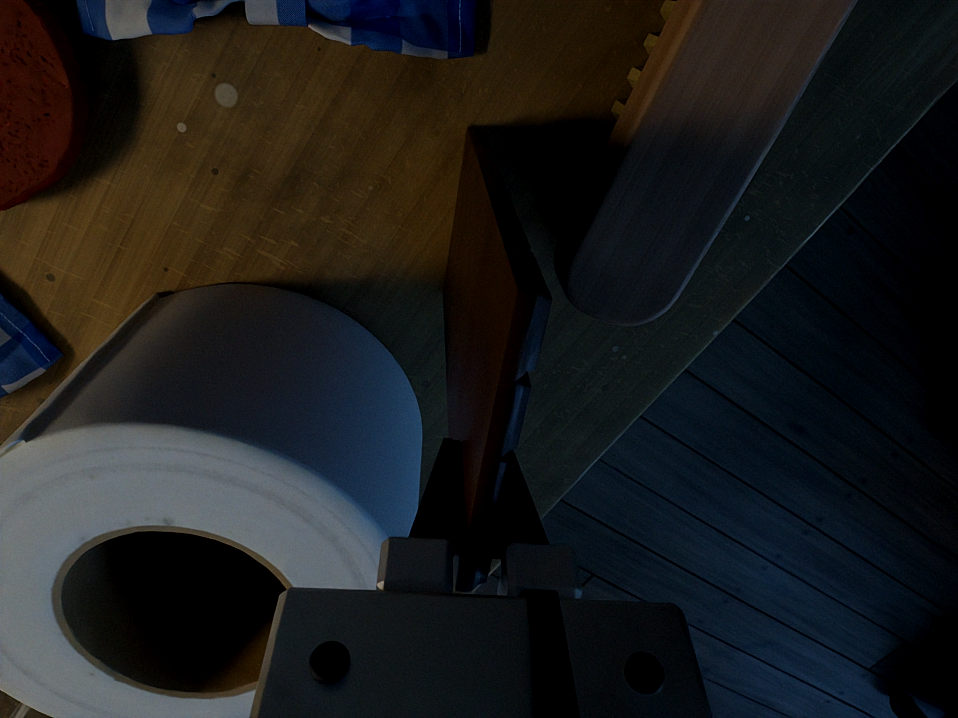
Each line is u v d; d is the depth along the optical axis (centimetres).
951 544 164.8
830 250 124.8
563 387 30.2
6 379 27.1
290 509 19.2
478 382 13.6
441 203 25.8
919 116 25.2
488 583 162.1
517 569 12.3
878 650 183.6
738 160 21.3
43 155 22.8
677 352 29.6
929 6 23.4
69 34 22.3
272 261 26.6
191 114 23.8
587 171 25.0
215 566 28.0
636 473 148.1
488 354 12.6
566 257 22.7
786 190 26.3
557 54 23.5
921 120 113.9
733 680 185.8
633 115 20.8
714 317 28.9
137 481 18.5
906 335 134.6
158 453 18.1
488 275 13.9
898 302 130.9
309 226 26.0
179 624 25.1
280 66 23.2
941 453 150.3
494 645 10.2
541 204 26.1
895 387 140.7
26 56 21.3
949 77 24.6
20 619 20.8
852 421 144.3
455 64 23.5
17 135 22.5
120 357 21.7
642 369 30.0
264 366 21.6
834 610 174.2
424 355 29.0
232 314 24.2
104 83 23.1
